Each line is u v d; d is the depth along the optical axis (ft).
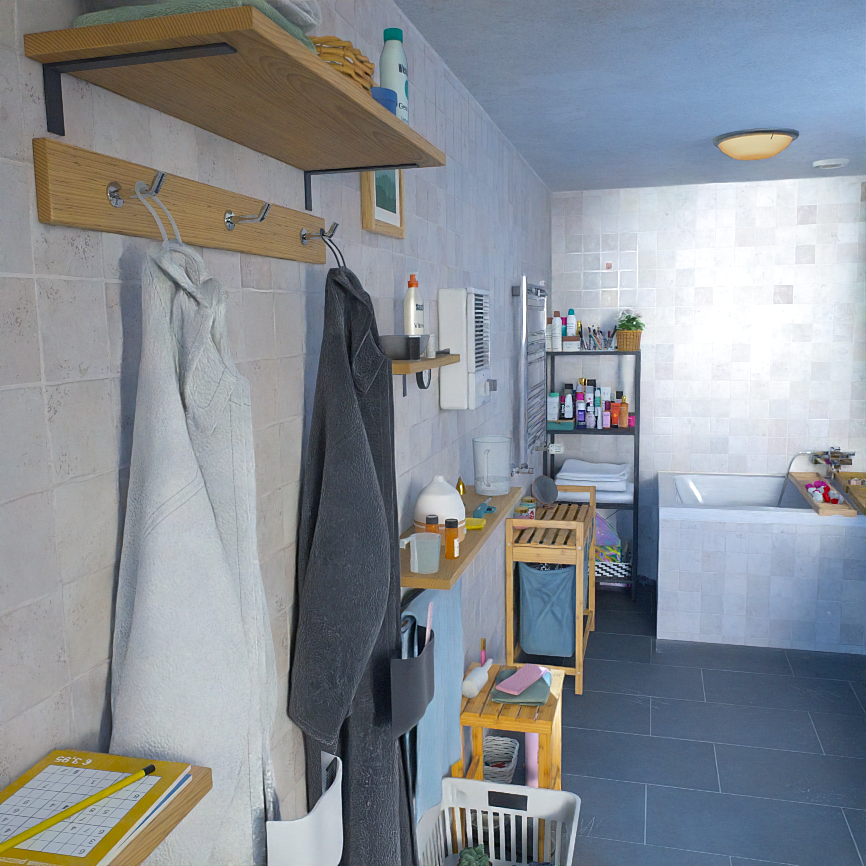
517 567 12.355
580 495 14.869
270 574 4.308
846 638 12.362
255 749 3.031
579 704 10.924
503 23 6.562
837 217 14.327
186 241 3.372
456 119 8.109
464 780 7.592
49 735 2.729
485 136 9.493
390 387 4.467
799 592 12.446
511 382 11.529
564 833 8.196
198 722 2.808
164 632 2.760
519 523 11.107
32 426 2.631
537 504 13.234
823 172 13.804
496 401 10.452
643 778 9.144
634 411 15.667
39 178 2.608
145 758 2.766
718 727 10.243
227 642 2.867
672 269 15.143
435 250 7.425
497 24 6.582
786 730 10.135
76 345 2.826
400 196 6.166
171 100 3.110
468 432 8.908
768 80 8.293
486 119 9.525
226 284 3.810
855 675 11.630
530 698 7.664
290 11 2.818
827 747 9.717
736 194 14.696
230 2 2.480
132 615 2.937
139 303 3.167
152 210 2.826
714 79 8.228
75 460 2.831
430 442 7.375
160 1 2.707
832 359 14.657
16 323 2.557
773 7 6.311
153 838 2.351
